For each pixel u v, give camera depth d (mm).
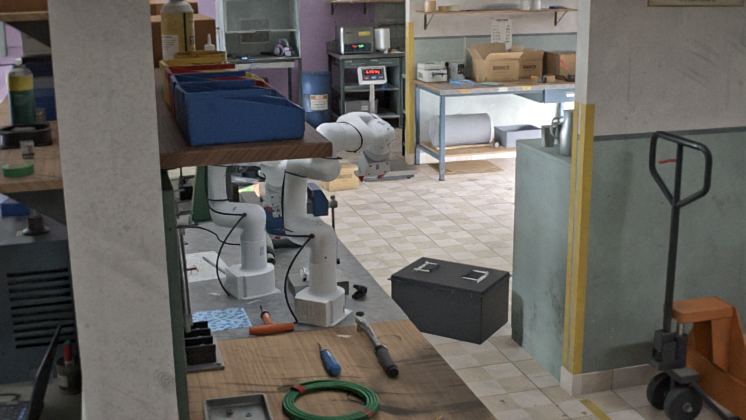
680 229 4145
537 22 8814
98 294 1203
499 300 4899
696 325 3997
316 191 3550
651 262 4143
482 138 8452
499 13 8686
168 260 1280
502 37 8750
